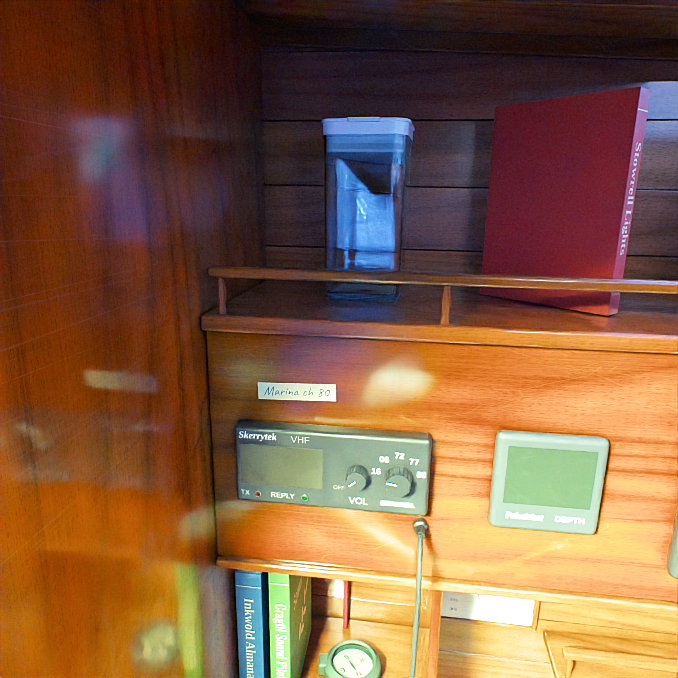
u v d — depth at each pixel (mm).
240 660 755
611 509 572
